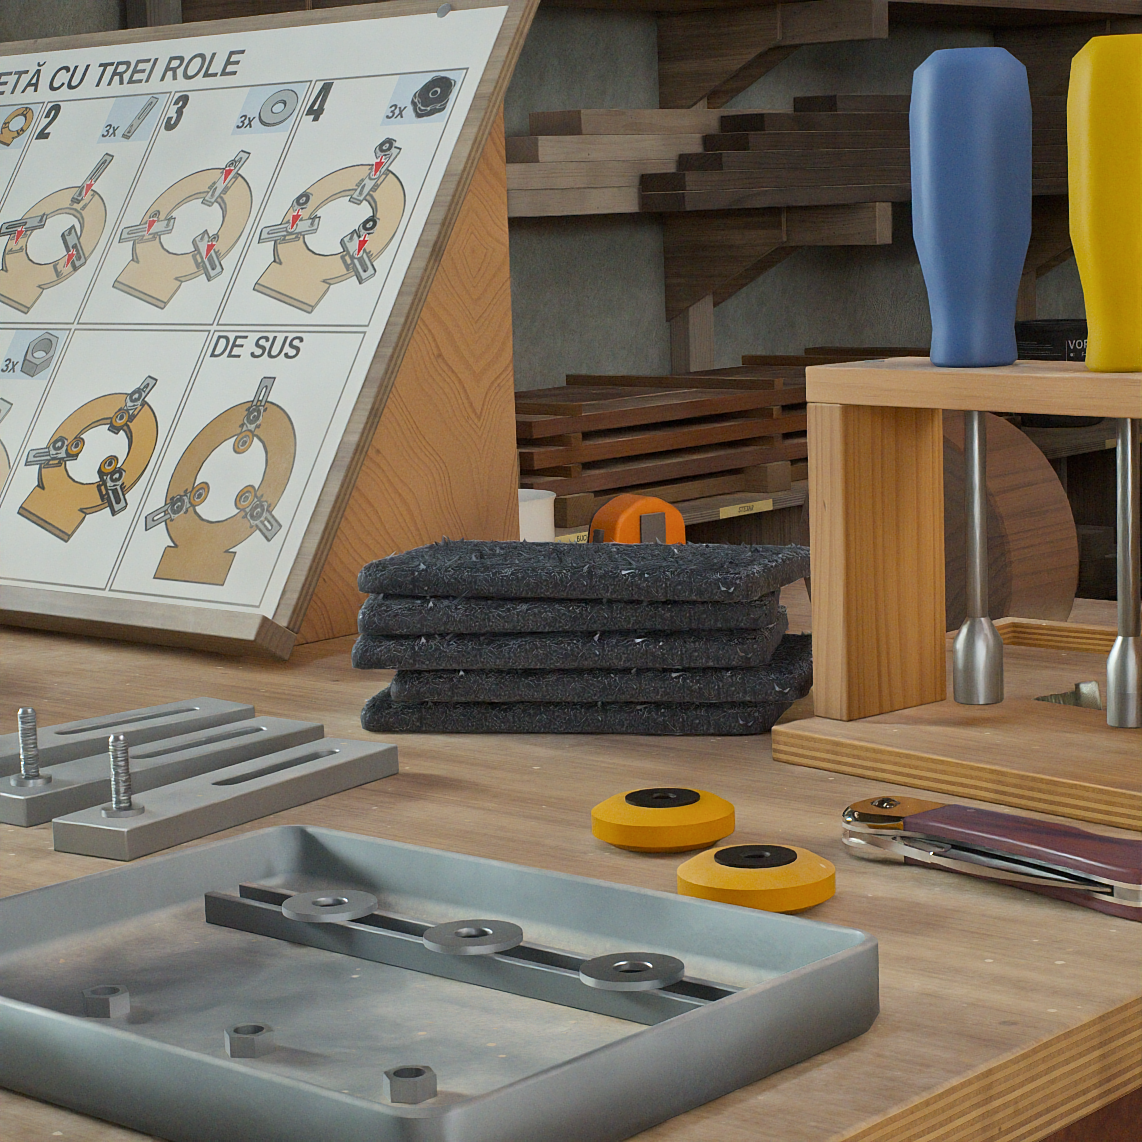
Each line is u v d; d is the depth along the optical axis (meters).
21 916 0.661
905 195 4.566
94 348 1.255
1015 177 0.838
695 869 0.701
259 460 1.146
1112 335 0.802
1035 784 0.801
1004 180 0.835
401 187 1.169
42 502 1.227
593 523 1.996
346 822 0.821
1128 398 0.783
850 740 0.859
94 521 1.197
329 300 1.165
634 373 4.707
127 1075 0.546
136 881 0.687
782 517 4.219
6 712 1.023
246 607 1.110
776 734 0.884
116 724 0.948
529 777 0.876
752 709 0.929
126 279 1.264
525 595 0.943
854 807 0.756
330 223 1.188
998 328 0.847
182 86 1.306
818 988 0.577
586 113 4.088
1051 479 1.471
